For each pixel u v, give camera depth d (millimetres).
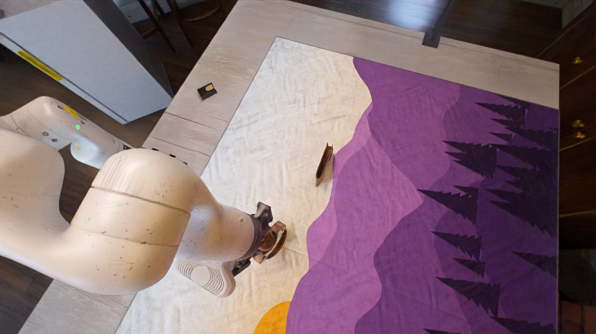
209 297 605
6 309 1401
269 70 854
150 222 150
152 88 1645
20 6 1048
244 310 593
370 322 576
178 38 2119
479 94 793
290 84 830
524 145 724
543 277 599
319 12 950
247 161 733
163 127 786
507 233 638
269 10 962
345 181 701
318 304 593
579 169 1062
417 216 660
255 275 620
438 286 599
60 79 1332
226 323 584
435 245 633
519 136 735
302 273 618
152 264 152
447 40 880
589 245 1238
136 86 1578
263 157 736
